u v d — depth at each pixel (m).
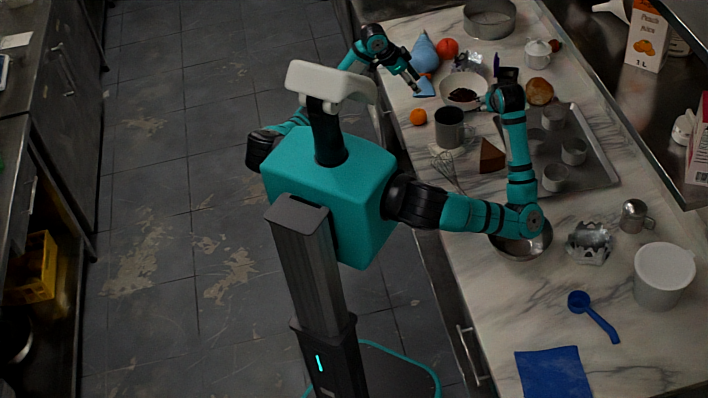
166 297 3.228
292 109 4.016
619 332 1.853
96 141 3.763
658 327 1.847
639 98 1.687
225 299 3.183
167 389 2.905
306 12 4.673
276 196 1.756
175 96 4.231
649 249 1.869
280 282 3.212
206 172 3.753
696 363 1.762
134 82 4.380
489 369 1.852
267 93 4.141
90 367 3.017
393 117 2.756
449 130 2.322
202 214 3.552
